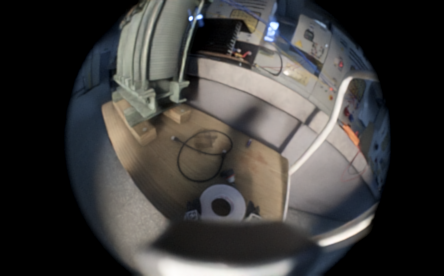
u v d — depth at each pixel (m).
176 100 0.313
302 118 0.372
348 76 0.122
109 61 2.328
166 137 0.313
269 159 0.375
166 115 0.399
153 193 0.180
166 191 0.196
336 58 0.426
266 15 0.490
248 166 0.323
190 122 0.407
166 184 0.208
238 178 0.281
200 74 0.448
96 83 1.531
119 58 0.186
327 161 0.457
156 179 0.206
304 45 0.555
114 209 0.348
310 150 0.284
